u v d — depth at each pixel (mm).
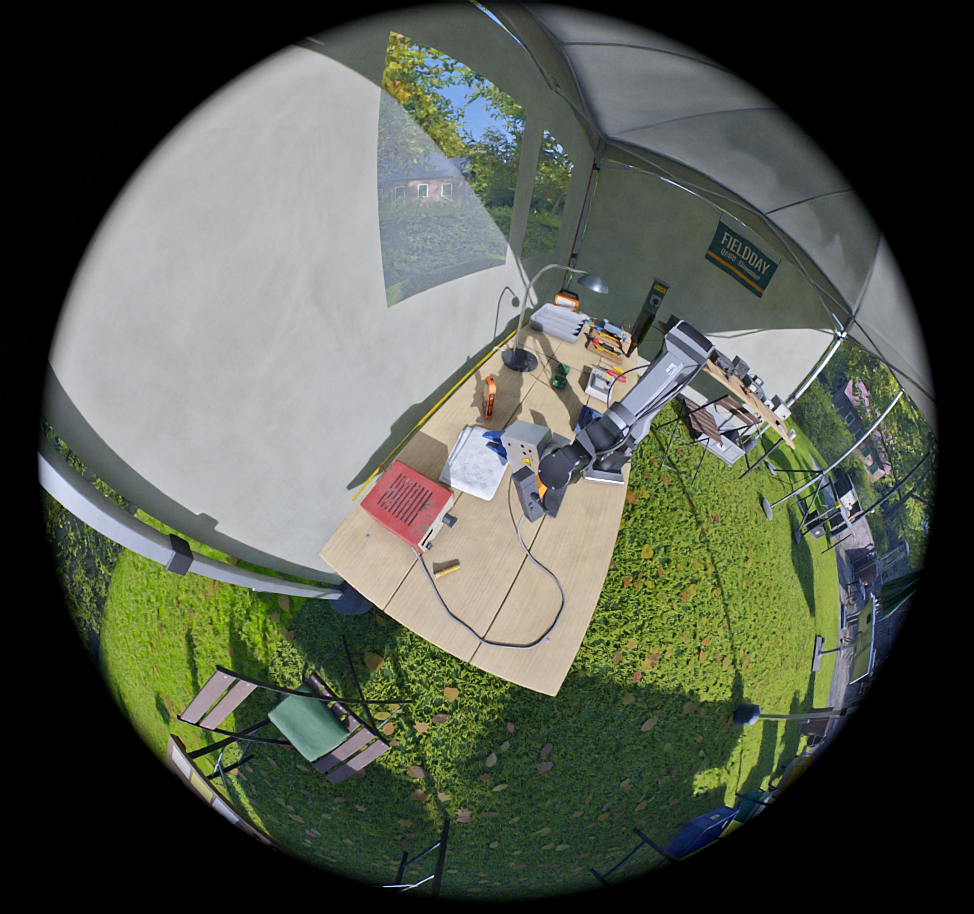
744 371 1323
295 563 533
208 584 705
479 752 561
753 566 1123
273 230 166
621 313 1994
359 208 265
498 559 492
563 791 353
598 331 1171
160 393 117
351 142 137
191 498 205
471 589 449
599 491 612
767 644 668
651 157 665
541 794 351
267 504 398
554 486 365
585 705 725
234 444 283
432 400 957
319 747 241
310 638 774
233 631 617
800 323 754
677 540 1281
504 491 588
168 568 124
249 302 207
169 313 88
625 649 908
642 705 671
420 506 446
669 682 732
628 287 1755
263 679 536
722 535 1305
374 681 737
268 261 195
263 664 580
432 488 471
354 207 255
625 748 508
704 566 1183
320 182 165
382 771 391
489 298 927
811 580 881
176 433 161
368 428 660
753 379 1299
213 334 175
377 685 728
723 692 574
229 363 223
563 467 354
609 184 1073
